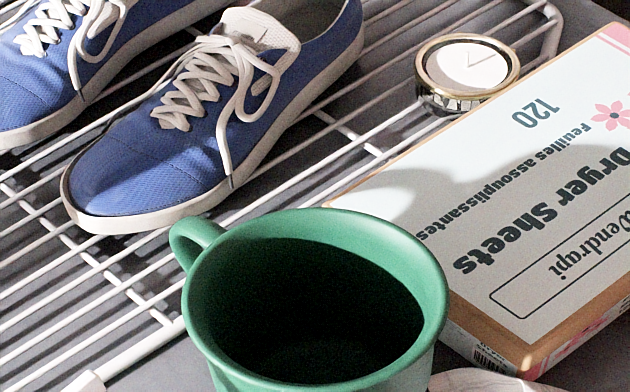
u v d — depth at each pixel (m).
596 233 0.540
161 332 0.577
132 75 0.671
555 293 0.522
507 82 0.628
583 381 0.562
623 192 0.553
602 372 0.565
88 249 0.615
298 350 0.570
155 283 0.602
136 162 0.593
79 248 0.603
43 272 0.596
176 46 0.698
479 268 0.531
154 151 0.595
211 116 0.600
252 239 0.496
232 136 0.604
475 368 0.551
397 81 0.677
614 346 0.573
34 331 0.587
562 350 0.555
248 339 0.553
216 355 0.458
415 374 0.481
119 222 0.588
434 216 0.548
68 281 0.604
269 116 0.619
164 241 0.617
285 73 0.617
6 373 0.573
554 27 0.689
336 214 0.496
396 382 0.470
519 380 0.534
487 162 0.566
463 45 0.649
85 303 0.596
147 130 0.602
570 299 0.520
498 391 0.556
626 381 0.561
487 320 0.516
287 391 0.448
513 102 0.587
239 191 0.635
